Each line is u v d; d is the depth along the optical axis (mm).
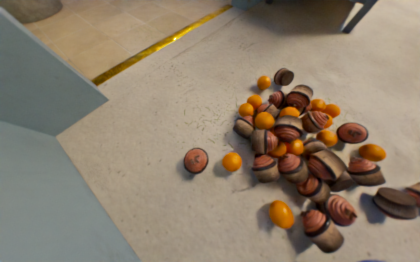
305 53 573
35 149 264
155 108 406
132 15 682
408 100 463
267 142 280
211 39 597
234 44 585
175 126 378
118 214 273
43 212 184
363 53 593
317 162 264
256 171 287
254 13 740
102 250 204
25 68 241
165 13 703
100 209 268
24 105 268
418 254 255
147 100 419
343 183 269
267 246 257
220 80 473
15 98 252
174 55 533
